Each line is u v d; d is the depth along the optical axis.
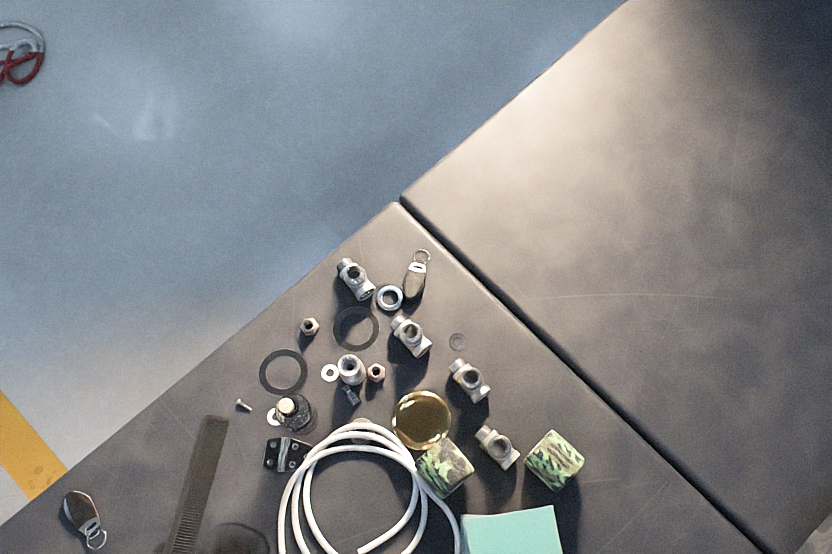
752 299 0.905
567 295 0.904
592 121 0.978
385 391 0.865
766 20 1.026
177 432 0.848
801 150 0.967
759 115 0.982
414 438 0.839
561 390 0.868
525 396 0.865
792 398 0.869
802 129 0.976
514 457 0.819
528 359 0.879
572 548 0.815
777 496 0.835
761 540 0.822
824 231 0.933
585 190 0.948
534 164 0.958
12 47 2.130
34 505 0.823
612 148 0.966
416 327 0.845
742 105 0.987
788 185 0.952
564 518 0.824
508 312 0.898
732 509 0.830
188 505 0.824
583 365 0.877
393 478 0.835
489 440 0.818
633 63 1.005
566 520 0.823
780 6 1.033
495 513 0.824
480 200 0.942
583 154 0.963
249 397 0.861
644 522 0.824
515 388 0.868
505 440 0.806
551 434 0.807
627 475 0.839
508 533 0.785
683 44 1.014
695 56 1.009
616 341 0.887
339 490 0.830
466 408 0.860
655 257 0.920
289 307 0.895
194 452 0.838
